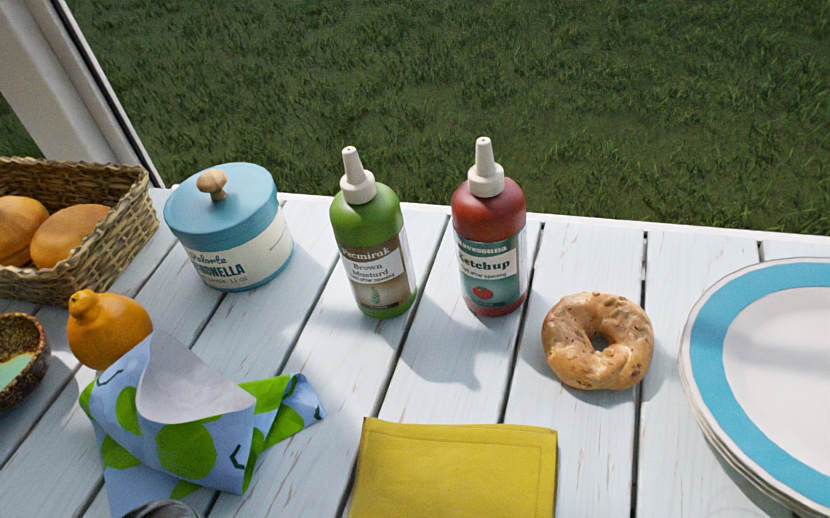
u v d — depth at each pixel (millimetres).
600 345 507
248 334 571
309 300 591
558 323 491
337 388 514
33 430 528
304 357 542
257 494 457
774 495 386
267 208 575
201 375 529
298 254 640
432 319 552
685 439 441
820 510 364
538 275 572
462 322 545
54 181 729
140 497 461
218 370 546
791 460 390
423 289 595
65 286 593
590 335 504
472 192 469
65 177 719
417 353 528
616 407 466
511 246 483
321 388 516
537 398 481
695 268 552
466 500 427
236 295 610
